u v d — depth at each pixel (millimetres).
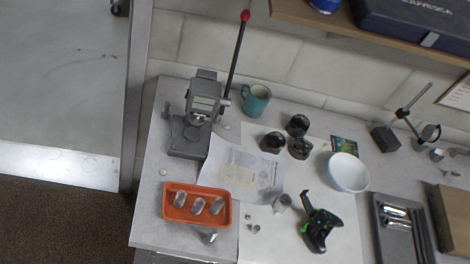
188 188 1052
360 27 725
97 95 2434
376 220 1001
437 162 1139
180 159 1113
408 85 1040
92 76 2518
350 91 1130
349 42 974
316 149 1144
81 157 2201
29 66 2569
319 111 1223
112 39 2710
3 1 2970
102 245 1960
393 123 1100
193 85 934
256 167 1103
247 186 1071
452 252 935
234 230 1011
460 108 1044
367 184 1024
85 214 2038
